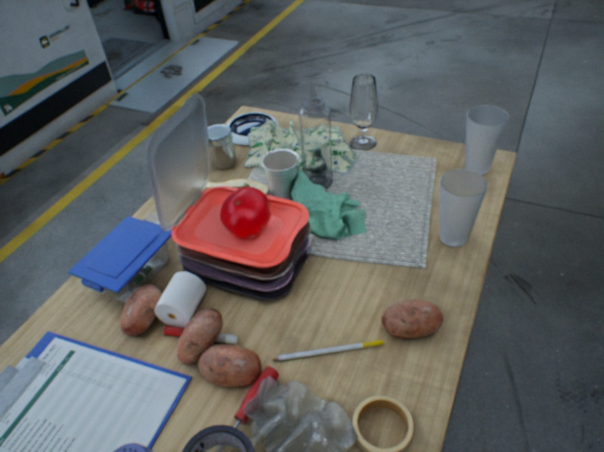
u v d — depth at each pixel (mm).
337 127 1435
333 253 1071
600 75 3119
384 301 973
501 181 1208
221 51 3807
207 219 1031
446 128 2826
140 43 4013
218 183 1229
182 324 950
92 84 3218
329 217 1105
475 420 1607
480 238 1076
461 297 966
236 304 995
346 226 1111
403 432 785
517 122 2815
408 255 1051
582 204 2294
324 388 849
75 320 996
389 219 1135
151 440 803
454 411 1633
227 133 1280
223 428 743
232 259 926
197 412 835
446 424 790
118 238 1046
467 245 1064
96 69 3220
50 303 1034
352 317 951
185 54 3816
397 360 878
